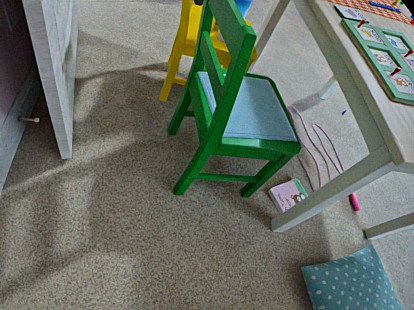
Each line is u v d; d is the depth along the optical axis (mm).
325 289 686
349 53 465
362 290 676
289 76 1174
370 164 446
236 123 596
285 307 741
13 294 699
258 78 677
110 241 778
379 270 711
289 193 871
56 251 755
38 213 792
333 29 503
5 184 819
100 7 1264
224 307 731
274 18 813
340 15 533
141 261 764
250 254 797
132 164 880
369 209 912
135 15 1251
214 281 758
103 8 1261
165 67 1086
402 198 955
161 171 879
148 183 859
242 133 586
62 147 792
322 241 836
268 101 643
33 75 876
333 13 536
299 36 1370
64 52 727
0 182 792
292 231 839
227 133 580
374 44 478
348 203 910
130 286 735
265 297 750
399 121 393
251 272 776
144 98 999
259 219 845
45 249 754
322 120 1075
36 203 803
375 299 666
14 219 779
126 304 716
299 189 882
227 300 740
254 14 1408
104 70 1047
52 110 635
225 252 793
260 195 880
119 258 762
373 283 686
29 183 826
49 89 568
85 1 1285
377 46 476
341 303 662
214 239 806
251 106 626
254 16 1396
